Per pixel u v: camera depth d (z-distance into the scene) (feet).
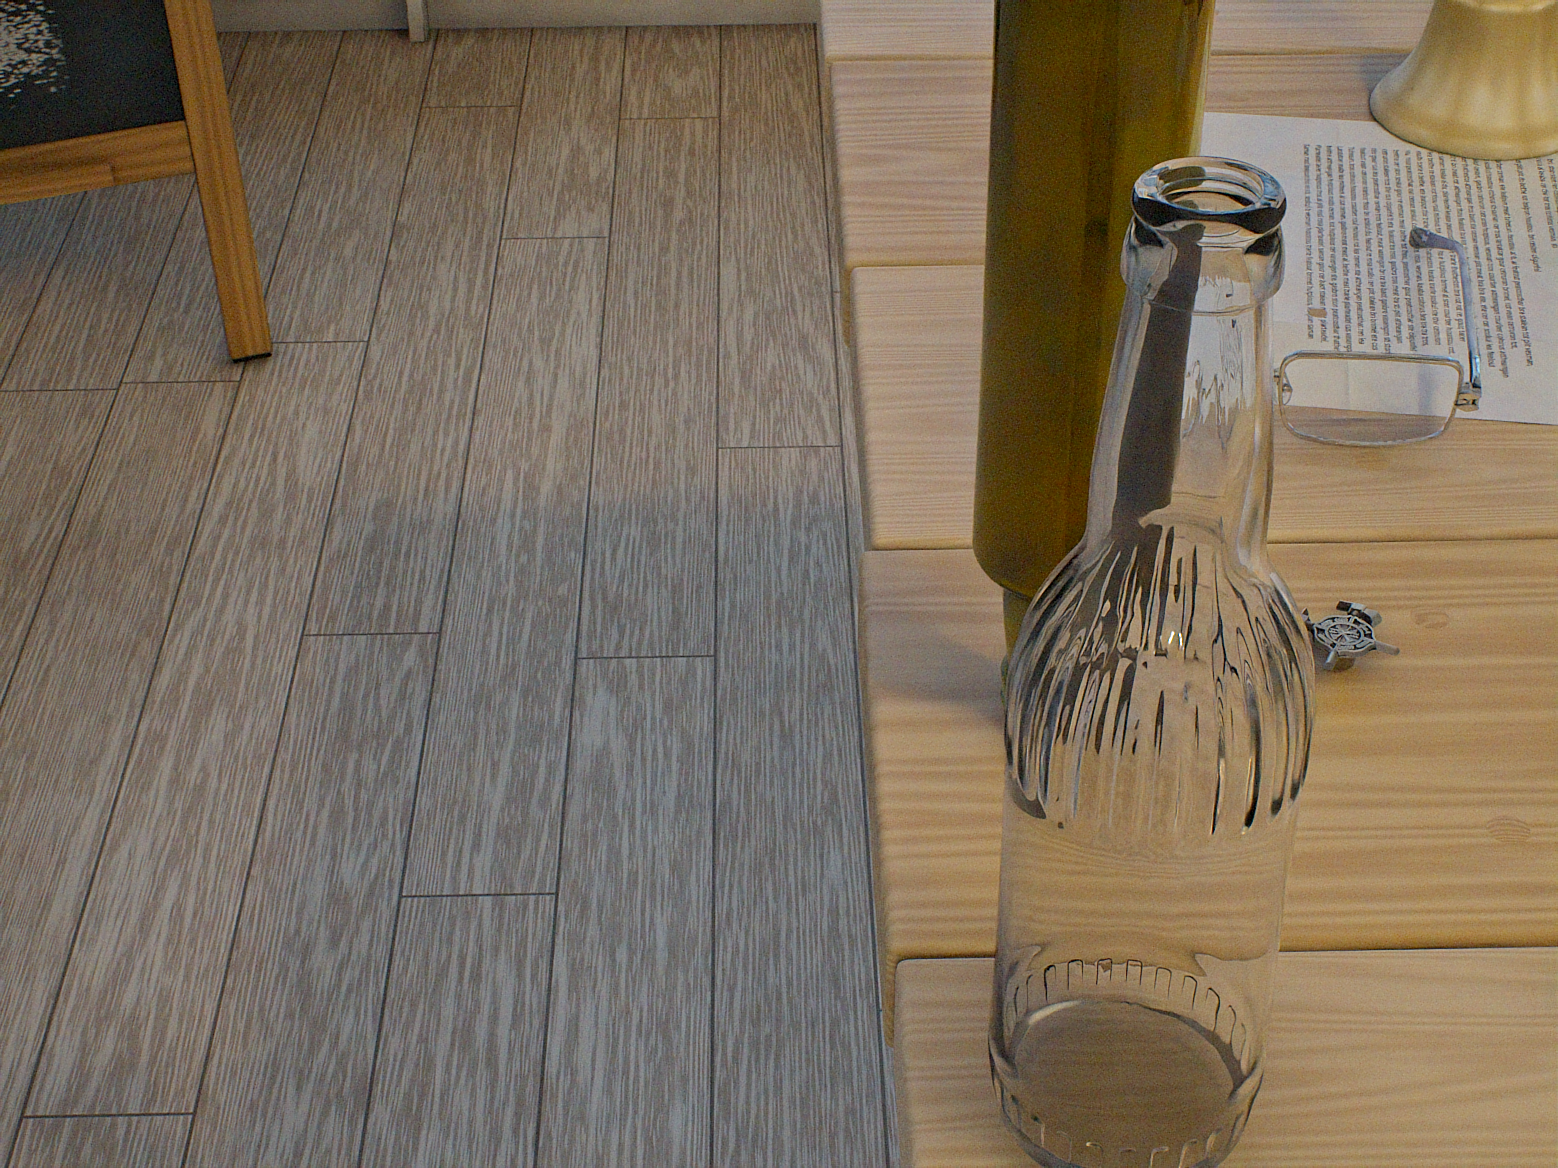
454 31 9.337
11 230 8.115
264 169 8.449
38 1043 5.257
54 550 6.684
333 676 6.243
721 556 6.643
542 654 6.310
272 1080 5.170
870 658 2.322
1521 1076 1.900
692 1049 5.232
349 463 7.011
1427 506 2.509
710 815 5.819
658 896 5.602
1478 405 2.657
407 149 8.562
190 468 6.996
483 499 6.864
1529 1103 1.879
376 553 6.664
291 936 5.508
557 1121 5.077
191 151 7.160
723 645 6.335
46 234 8.092
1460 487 2.536
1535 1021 1.946
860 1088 5.143
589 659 6.292
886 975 2.038
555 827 5.789
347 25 9.339
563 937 5.500
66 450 7.073
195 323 7.633
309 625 6.412
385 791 5.893
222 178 7.214
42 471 6.988
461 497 6.873
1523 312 2.812
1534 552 2.447
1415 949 2.025
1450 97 3.120
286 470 6.985
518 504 6.844
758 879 5.645
